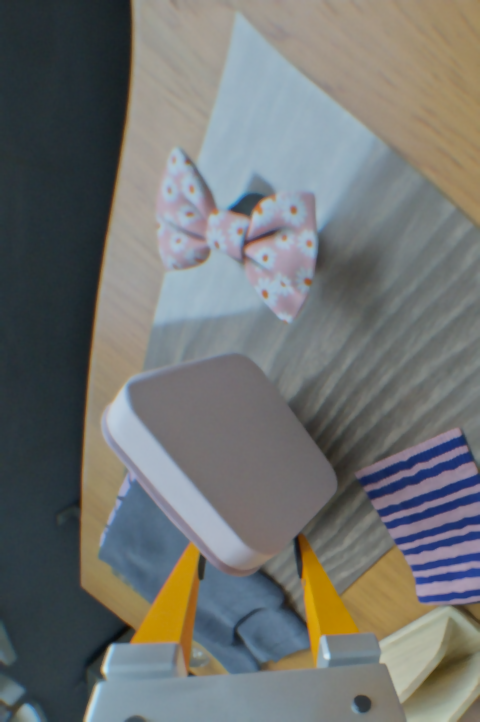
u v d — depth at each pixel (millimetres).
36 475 512
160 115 164
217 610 414
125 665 110
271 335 227
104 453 348
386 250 180
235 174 174
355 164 159
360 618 371
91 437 341
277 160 166
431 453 240
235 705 107
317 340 220
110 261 226
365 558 318
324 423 254
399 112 142
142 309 242
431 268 179
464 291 181
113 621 1305
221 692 109
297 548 202
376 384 226
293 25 131
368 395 232
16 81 211
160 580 413
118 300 243
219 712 104
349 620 156
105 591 536
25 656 856
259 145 163
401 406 230
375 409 236
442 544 279
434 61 127
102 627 1242
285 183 172
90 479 382
